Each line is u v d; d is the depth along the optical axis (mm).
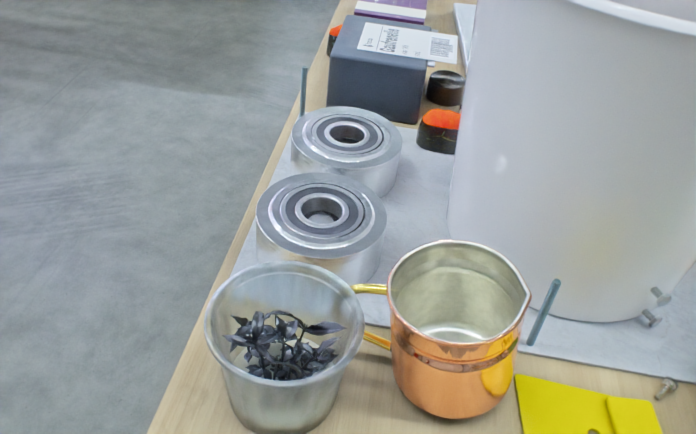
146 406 1344
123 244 1719
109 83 2383
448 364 383
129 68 2487
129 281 1616
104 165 1986
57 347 1441
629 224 426
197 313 1553
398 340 404
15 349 1427
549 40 379
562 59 377
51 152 2015
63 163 1976
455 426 426
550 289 443
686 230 433
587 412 440
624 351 486
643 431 426
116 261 1667
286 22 2962
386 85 698
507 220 476
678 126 368
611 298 482
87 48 2588
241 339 398
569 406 443
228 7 3041
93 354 1434
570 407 442
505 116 435
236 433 408
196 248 1731
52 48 2562
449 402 406
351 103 720
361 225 500
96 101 2276
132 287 1601
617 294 479
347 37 722
